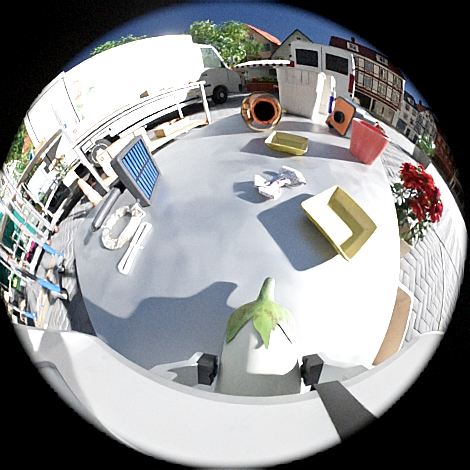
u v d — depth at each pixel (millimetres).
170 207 198
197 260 148
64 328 456
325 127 347
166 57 1244
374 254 117
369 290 99
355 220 141
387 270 102
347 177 192
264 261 139
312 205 153
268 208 173
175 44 1003
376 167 210
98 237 194
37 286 707
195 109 3548
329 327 93
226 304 121
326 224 144
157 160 304
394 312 189
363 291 101
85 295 134
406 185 202
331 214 150
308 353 84
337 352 76
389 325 179
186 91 2382
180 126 1397
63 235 1137
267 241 150
